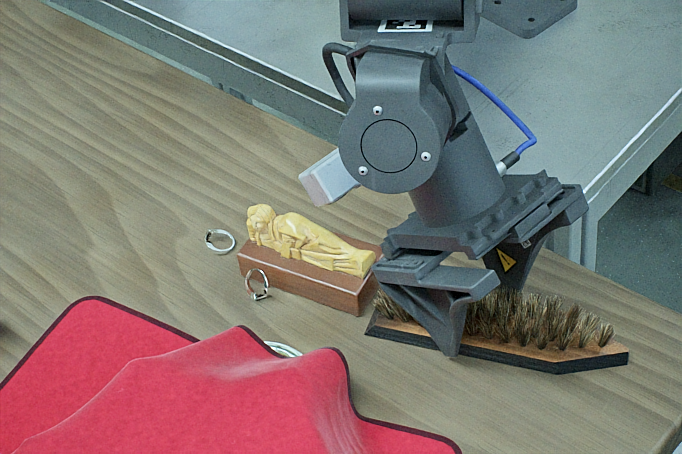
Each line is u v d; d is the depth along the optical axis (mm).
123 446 754
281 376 786
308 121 1121
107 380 880
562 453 798
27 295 950
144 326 912
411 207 971
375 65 684
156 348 896
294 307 911
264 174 1017
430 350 869
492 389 840
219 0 1186
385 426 826
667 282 1891
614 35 1082
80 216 1005
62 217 1007
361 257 880
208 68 1181
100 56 1156
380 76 677
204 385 787
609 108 1016
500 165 807
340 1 738
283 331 896
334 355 821
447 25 744
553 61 1066
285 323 901
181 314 919
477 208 768
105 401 780
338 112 1081
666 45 1065
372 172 698
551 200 779
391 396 845
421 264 789
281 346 857
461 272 764
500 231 748
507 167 812
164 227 986
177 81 1117
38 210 1016
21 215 1014
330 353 821
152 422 766
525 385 839
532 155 987
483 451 806
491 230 752
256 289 928
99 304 932
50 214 1011
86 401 868
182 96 1101
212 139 1055
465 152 760
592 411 818
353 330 890
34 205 1021
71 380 883
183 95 1101
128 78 1128
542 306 886
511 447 806
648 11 1101
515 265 844
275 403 769
